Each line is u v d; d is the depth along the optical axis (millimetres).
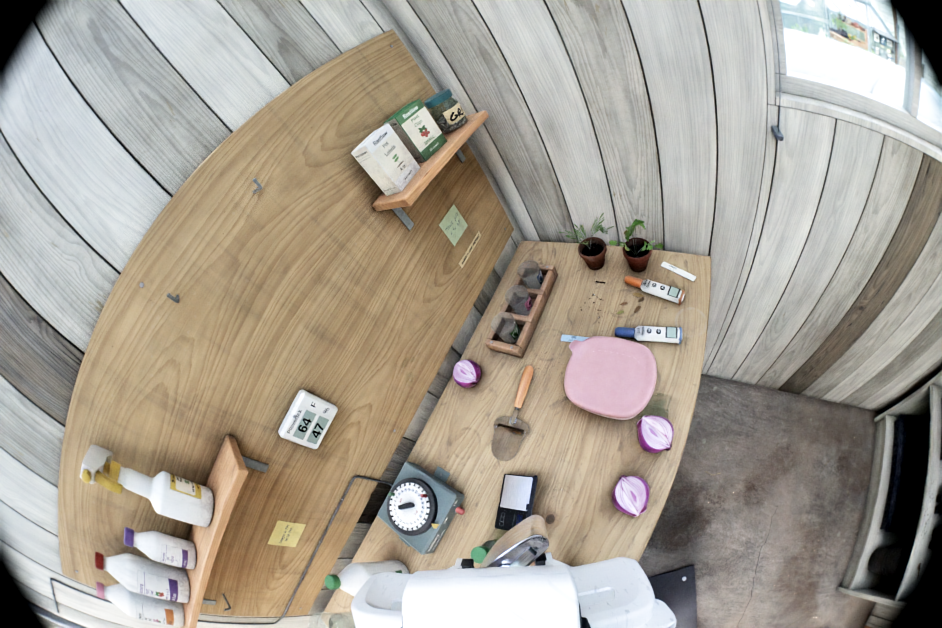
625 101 459
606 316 683
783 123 269
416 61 548
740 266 612
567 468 540
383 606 126
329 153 452
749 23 169
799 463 664
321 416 507
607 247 789
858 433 482
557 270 833
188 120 257
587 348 581
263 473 434
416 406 733
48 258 116
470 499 593
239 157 334
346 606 523
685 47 290
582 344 586
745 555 610
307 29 342
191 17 169
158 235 263
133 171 212
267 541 429
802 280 483
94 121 123
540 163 723
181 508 243
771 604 371
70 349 162
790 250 458
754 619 377
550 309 775
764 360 823
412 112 482
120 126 167
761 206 443
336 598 547
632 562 145
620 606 102
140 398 258
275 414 453
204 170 296
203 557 247
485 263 855
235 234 361
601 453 523
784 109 246
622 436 521
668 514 925
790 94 225
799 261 455
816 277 439
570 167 688
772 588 422
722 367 1034
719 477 884
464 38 477
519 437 621
